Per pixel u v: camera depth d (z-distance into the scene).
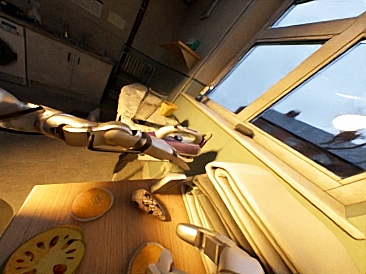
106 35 1.774
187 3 1.728
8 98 0.187
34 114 0.221
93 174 1.022
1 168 0.779
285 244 0.173
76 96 1.870
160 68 2.006
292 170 0.477
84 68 1.587
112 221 0.236
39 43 1.307
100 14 1.608
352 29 0.501
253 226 0.211
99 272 0.179
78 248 0.162
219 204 0.260
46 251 0.148
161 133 0.410
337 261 0.192
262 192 0.262
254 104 0.729
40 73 1.502
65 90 1.765
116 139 0.207
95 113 1.369
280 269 0.169
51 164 0.936
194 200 0.343
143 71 2.226
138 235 0.237
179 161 0.279
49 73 1.527
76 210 0.216
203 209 0.282
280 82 0.654
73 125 0.187
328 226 0.314
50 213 0.206
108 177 1.061
